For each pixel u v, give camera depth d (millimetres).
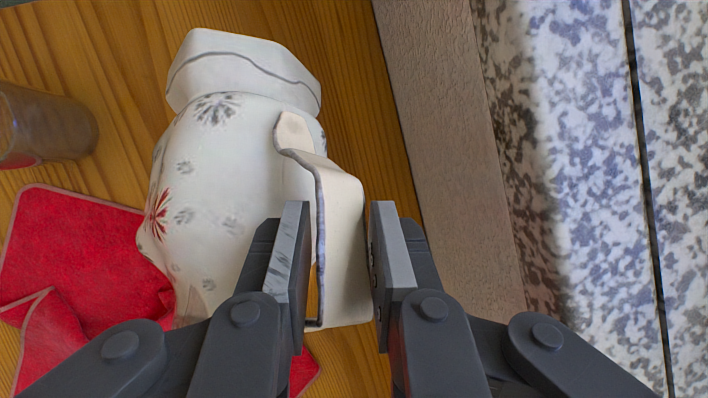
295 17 324
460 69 190
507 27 89
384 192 358
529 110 90
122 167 327
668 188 96
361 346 379
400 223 94
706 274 101
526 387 55
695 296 102
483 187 202
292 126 124
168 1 311
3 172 316
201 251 111
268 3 320
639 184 95
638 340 102
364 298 91
